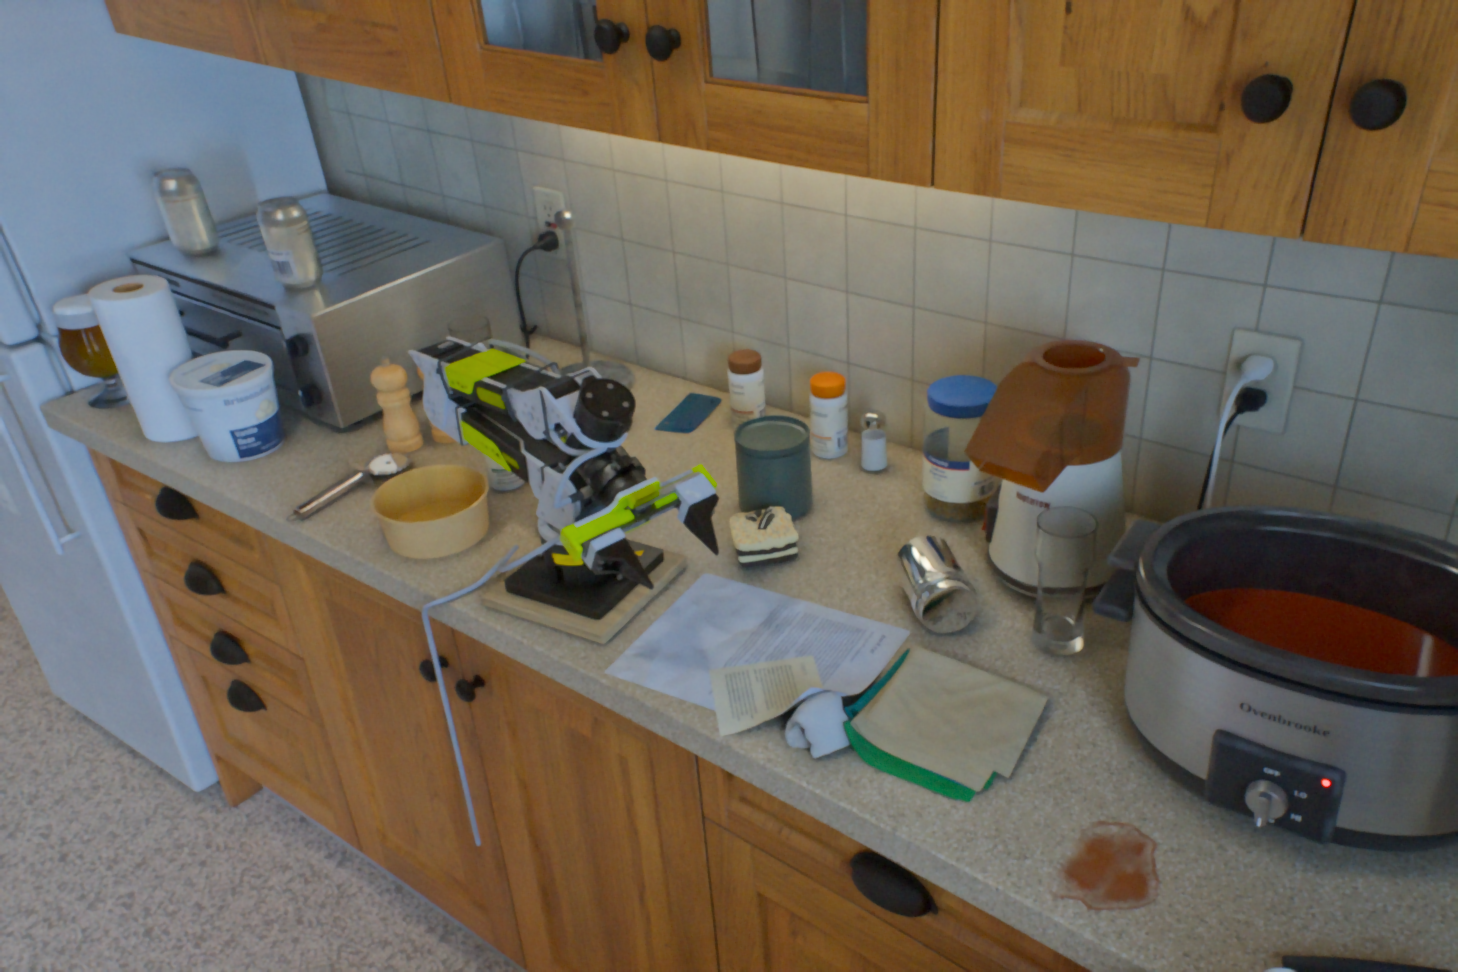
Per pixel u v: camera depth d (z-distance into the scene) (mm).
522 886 1865
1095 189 1094
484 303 2060
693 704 1337
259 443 1870
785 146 1282
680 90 1337
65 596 2479
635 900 1657
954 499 1586
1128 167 1068
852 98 1211
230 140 2212
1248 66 979
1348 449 1396
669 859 1548
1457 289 1264
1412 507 1384
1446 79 909
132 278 1895
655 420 1909
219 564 2036
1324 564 1219
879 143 1209
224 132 2201
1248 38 971
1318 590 1234
